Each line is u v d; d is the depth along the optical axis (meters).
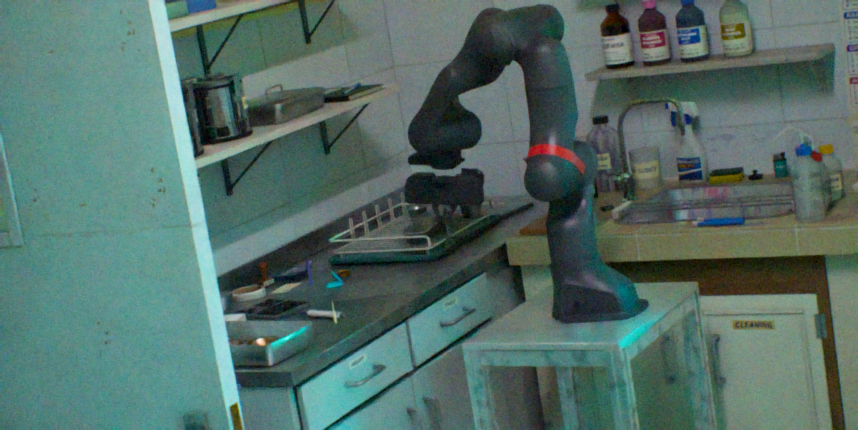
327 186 4.866
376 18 5.133
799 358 4.228
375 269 4.454
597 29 4.864
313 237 4.765
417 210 4.783
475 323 4.361
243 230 4.512
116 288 2.736
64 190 2.732
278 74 4.680
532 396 4.664
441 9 5.083
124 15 2.602
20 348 2.851
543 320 4.009
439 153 4.327
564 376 4.332
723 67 4.558
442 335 4.214
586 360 3.785
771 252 4.141
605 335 3.806
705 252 4.222
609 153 4.817
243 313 4.170
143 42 2.599
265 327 3.896
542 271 4.507
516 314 4.100
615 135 4.918
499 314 4.519
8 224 2.792
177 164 2.627
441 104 4.134
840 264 4.119
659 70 4.645
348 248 4.604
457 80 4.094
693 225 4.243
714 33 4.705
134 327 2.739
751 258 4.223
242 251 4.505
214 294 2.689
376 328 3.944
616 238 4.327
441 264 4.385
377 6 5.140
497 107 5.075
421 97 5.189
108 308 2.752
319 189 4.831
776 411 4.292
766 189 4.590
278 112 4.326
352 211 4.952
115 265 2.725
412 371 4.122
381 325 3.963
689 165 4.739
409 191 4.395
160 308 2.708
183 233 2.654
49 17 2.662
